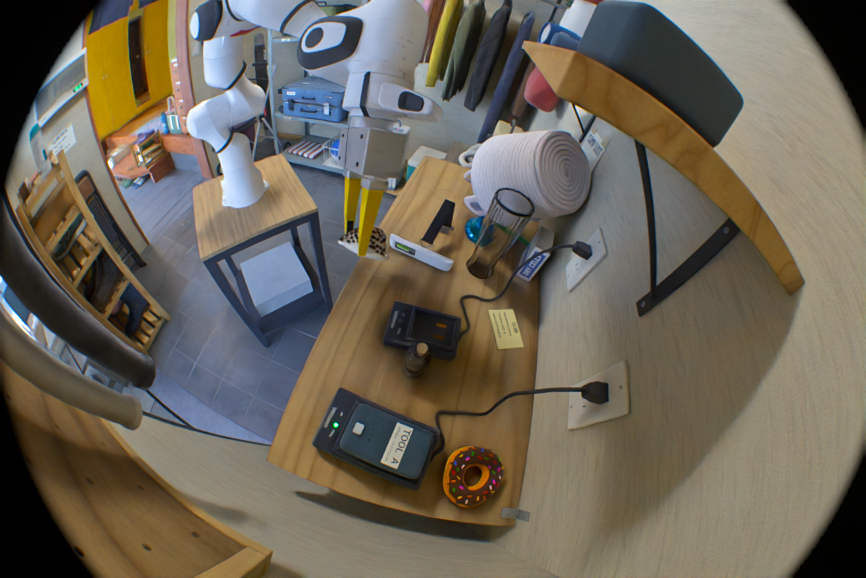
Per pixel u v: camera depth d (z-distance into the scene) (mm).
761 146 116
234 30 279
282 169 898
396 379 453
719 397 145
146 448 154
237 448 483
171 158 1604
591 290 426
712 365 165
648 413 223
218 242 659
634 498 183
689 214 234
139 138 1192
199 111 431
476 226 650
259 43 1310
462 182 829
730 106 82
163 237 1314
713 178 75
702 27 142
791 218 92
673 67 82
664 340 239
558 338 488
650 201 183
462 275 614
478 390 475
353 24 215
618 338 321
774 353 100
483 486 351
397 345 467
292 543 169
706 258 196
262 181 782
